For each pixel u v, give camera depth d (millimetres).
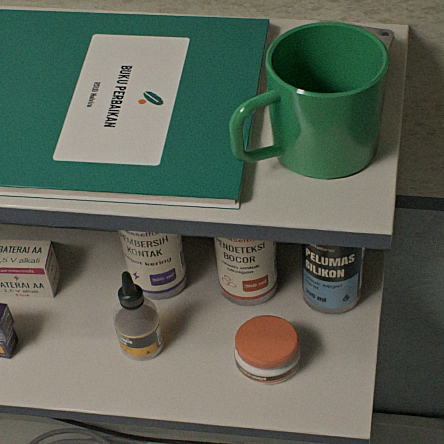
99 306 1165
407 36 917
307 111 756
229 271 1108
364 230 785
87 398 1093
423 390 1432
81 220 818
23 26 929
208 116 848
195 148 826
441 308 1270
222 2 935
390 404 1474
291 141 792
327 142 780
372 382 1088
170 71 883
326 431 1056
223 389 1092
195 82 873
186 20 923
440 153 1054
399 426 1465
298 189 813
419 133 1035
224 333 1135
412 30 932
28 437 1590
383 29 886
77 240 1225
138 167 816
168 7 947
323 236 795
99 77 883
